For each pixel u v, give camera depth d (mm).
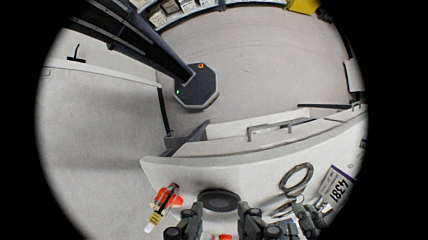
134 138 632
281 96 756
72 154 157
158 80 1126
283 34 561
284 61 659
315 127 135
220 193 121
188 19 842
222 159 142
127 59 634
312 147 76
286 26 501
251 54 766
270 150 122
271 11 494
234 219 141
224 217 146
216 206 131
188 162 154
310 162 77
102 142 360
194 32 872
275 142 162
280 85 737
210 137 885
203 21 805
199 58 931
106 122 411
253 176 111
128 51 202
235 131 809
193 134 466
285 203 98
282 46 617
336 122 88
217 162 137
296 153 87
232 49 812
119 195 340
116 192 331
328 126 101
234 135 817
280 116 662
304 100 658
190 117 1087
